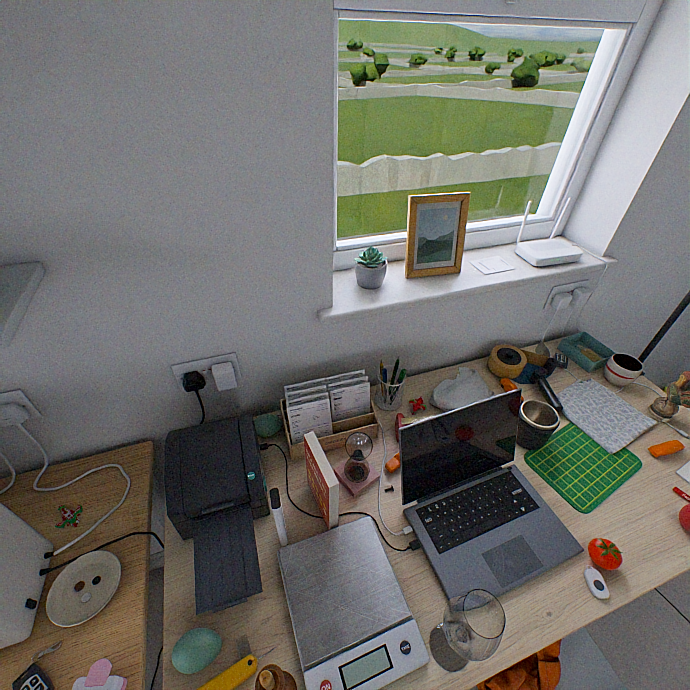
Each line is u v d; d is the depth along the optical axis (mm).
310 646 621
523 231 1177
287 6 520
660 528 818
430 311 1024
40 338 699
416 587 719
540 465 926
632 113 972
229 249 715
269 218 704
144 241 653
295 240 751
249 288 784
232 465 745
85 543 755
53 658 619
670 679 1183
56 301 667
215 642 615
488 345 1226
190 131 574
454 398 1058
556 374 1178
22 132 509
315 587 686
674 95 880
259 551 761
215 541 715
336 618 651
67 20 459
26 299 547
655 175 987
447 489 856
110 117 531
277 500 665
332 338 961
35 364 729
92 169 562
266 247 739
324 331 936
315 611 658
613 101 988
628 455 955
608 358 1181
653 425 1025
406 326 1029
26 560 652
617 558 727
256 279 776
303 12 530
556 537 783
